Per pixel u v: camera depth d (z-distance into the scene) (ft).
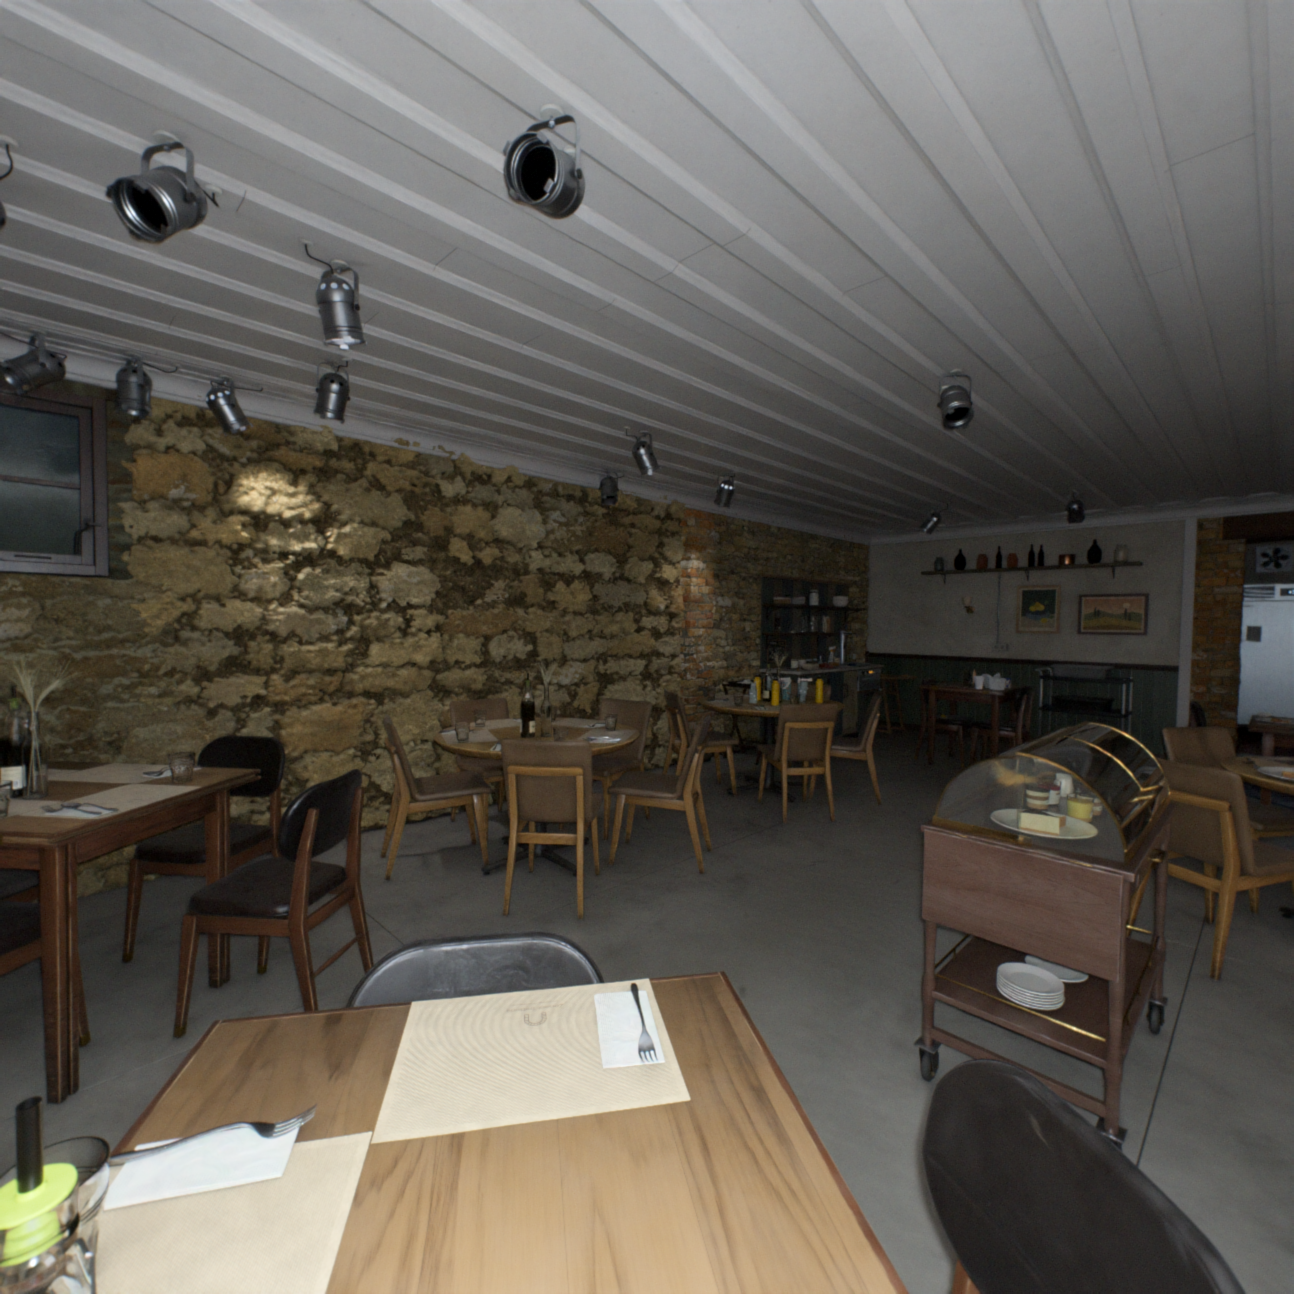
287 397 11.903
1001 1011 5.971
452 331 9.225
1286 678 27.311
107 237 7.175
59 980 5.914
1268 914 10.296
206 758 9.592
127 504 10.639
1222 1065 6.708
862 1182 5.242
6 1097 6.046
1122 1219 2.089
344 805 7.509
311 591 12.729
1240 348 9.627
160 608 10.978
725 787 17.861
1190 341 9.241
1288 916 10.167
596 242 7.019
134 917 8.449
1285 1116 6.014
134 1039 6.899
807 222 6.748
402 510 13.867
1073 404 12.125
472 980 3.566
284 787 12.562
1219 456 15.330
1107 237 6.940
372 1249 1.948
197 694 11.530
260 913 6.782
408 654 14.138
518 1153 2.307
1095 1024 5.793
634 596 19.127
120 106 5.329
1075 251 7.205
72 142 5.636
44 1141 5.546
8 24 4.517
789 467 17.128
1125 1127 5.856
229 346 9.904
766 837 13.709
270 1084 2.633
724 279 7.885
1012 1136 2.525
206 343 9.735
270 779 9.439
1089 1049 5.448
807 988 8.031
